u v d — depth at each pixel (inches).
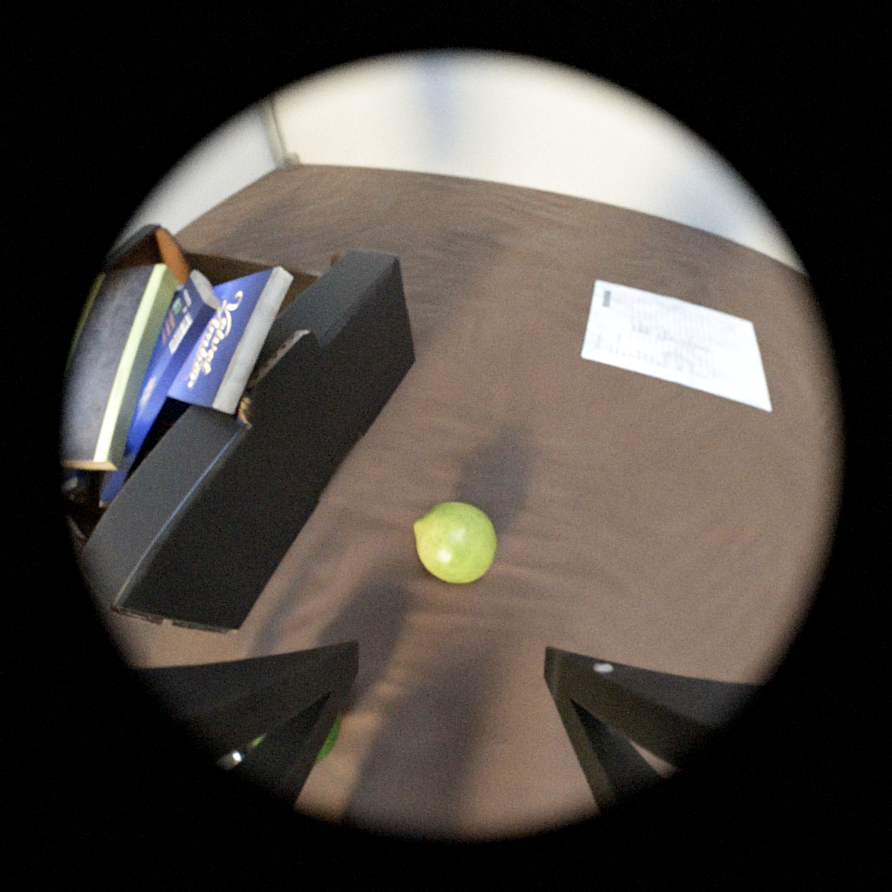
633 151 18.54
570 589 9.57
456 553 8.31
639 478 11.27
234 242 20.73
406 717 8.06
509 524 10.61
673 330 14.90
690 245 19.05
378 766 7.47
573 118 18.43
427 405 13.10
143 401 7.88
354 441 12.35
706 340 14.61
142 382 8.43
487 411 12.87
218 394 6.27
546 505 10.90
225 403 6.28
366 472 11.69
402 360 13.16
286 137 26.33
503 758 7.52
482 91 19.01
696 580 9.49
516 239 19.17
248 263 13.69
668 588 9.43
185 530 6.54
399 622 9.27
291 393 8.25
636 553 10.01
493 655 8.78
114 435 7.30
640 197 20.59
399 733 7.87
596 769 2.51
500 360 14.20
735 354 14.16
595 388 13.30
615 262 17.87
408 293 16.72
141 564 5.73
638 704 2.14
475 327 15.28
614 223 20.26
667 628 8.87
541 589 9.61
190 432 7.19
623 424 12.40
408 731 7.89
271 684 2.22
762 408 12.63
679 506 10.70
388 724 7.98
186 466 6.77
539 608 9.35
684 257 18.29
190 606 7.18
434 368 14.08
